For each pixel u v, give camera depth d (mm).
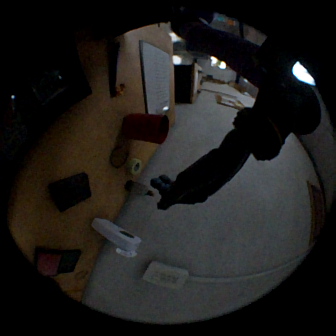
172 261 204
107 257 200
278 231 173
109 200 245
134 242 162
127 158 283
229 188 345
